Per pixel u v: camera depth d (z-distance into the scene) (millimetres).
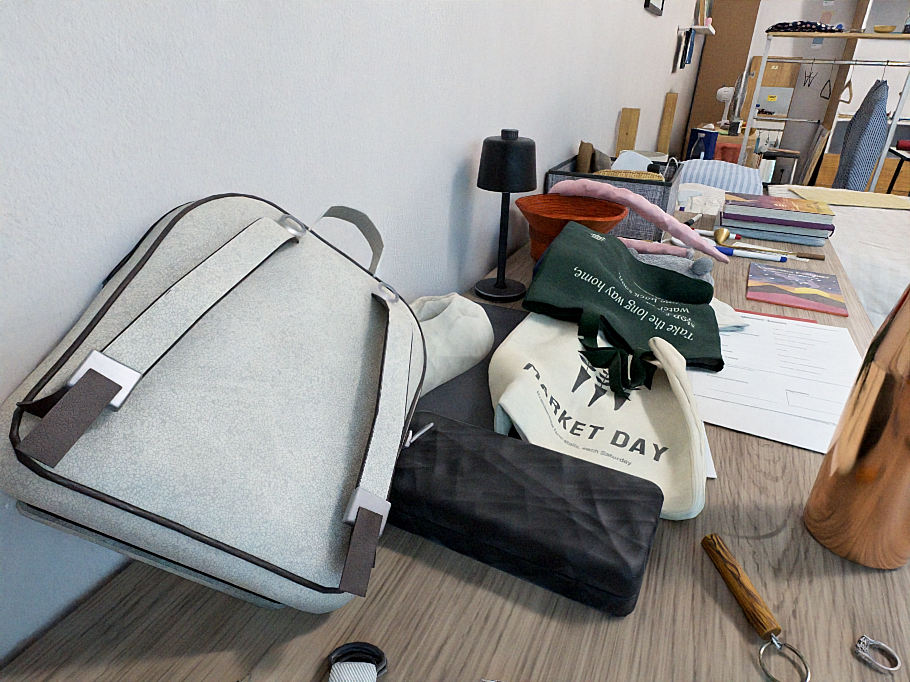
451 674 358
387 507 376
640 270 938
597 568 384
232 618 388
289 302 406
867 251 1948
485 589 416
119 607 393
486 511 422
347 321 435
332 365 410
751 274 1056
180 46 394
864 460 419
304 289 419
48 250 342
